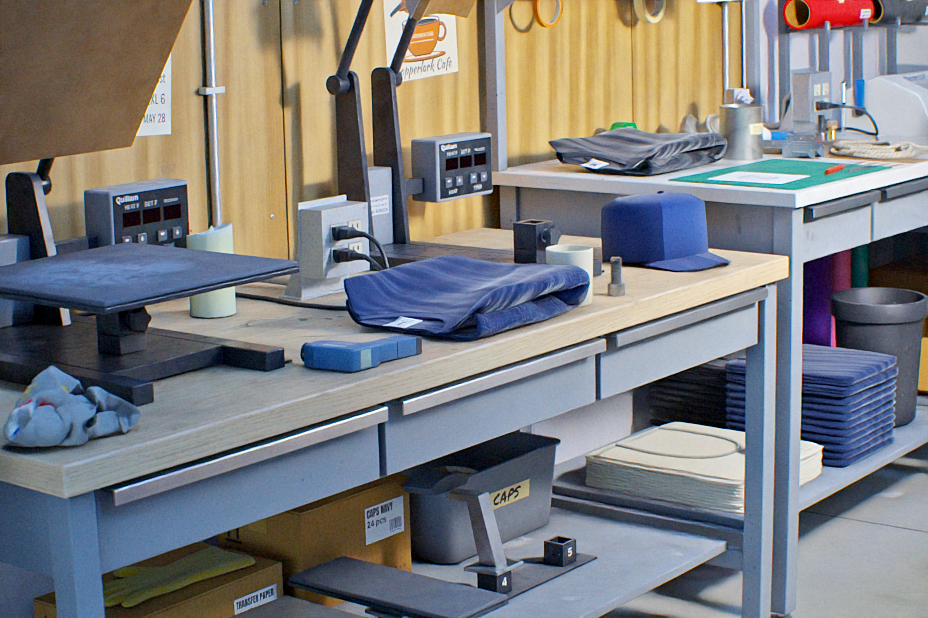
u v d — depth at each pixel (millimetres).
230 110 3445
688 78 4699
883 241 5772
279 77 3539
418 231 3913
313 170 3641
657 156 3876
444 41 3917
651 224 3454
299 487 2582
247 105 3479
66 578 2263
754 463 3629
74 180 3166
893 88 4743
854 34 5346
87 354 2689
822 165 4001
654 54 4563
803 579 4047
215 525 2458
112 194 3004
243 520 2500
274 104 3536
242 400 2515
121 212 3022
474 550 3650
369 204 3550
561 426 4454
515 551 3683
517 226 3369
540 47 4188
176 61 3325
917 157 4152
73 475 2214
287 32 3543
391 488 3484
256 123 3503
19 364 2633
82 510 2254
